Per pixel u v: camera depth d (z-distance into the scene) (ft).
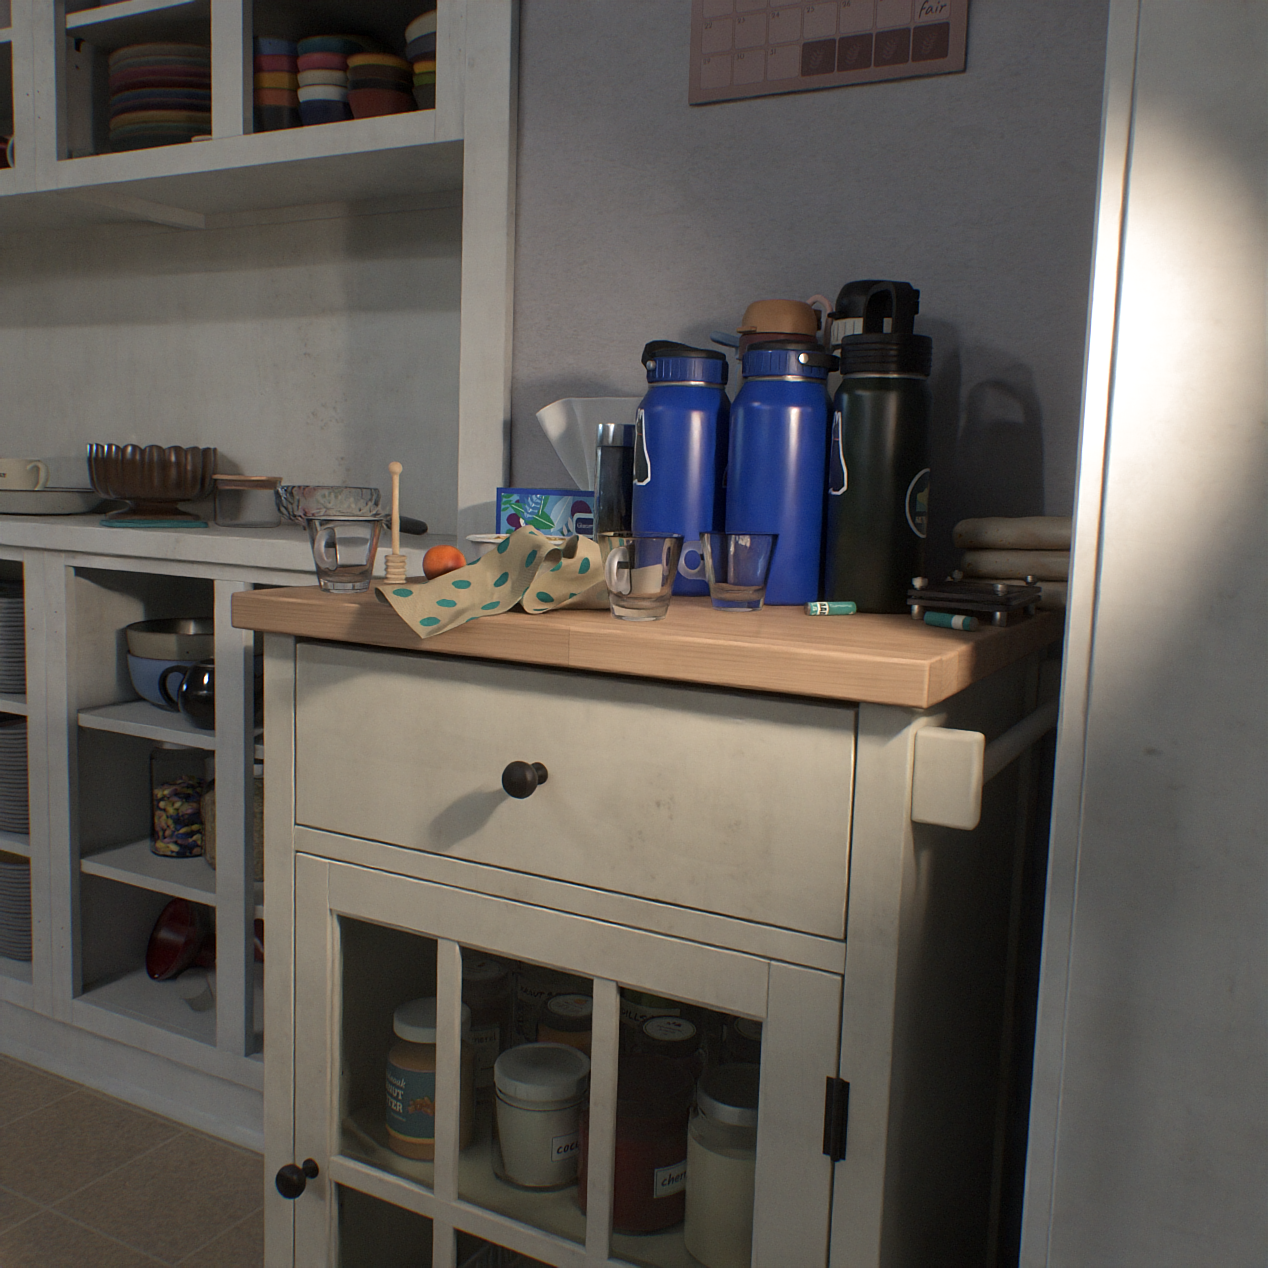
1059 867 2.416
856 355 3.290
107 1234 5.163
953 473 4.009
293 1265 3.577
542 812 3.027
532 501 4.282
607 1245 3.051
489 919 3.132
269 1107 3.564
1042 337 3.843
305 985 3.456
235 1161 5.732
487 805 3.104
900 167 4.009
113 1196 5.430
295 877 3.451
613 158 4.499
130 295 7.144
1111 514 2.302
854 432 3.294
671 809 2.855
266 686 3.433
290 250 6.543
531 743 3.025
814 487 3.420
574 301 4.626
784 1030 2.764
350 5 5.477
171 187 6.139
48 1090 6.321
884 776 2.605
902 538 3.298
